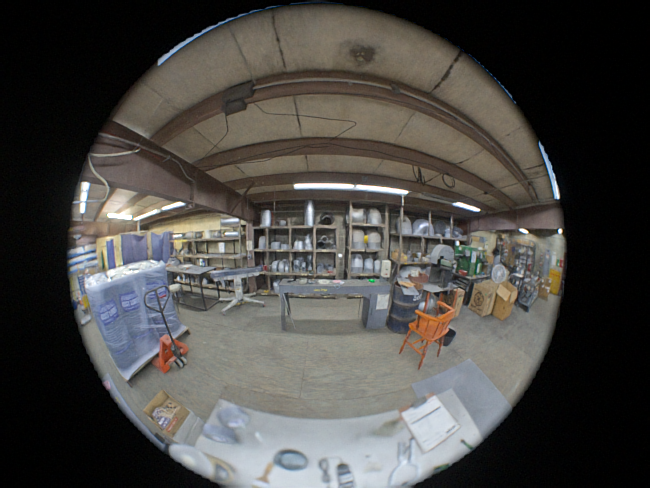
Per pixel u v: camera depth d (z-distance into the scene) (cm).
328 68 57.1
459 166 150.3
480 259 278.5
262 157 175.4
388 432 24.5
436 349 168.9
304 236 461.9
